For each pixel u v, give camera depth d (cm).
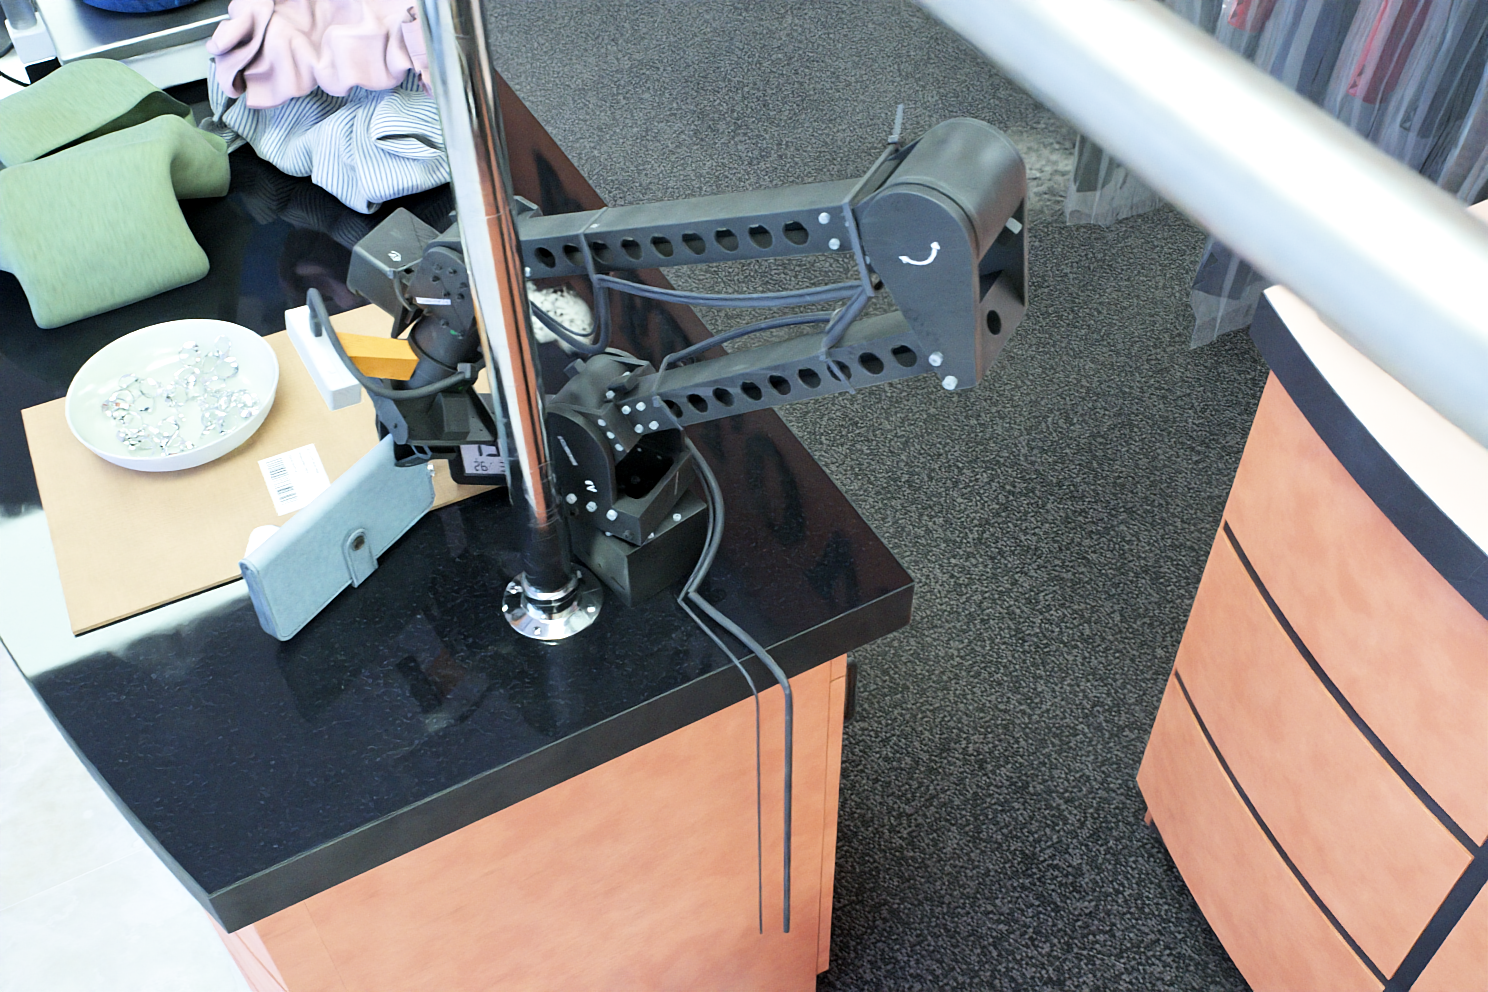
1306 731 156.2
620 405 110.5
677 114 338.0
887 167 88.3
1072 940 198.7
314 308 108.4
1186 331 283.8
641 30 363.9
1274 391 149.1
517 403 103.3
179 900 204.4
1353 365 134.8
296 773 111.1
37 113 151.5
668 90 345.0
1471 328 26.1
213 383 140.0
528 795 115.6
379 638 119.8
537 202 160.6
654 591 122.4
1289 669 156.5
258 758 112.1
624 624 120.5
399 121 153.6
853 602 121.8
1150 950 197.6
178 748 112.8
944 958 197.2
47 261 142.8
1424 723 137.5
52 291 144.1
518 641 119.4
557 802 130.3
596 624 120.5
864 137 330.5
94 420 135.6
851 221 84.9
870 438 264.9
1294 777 160.9
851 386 96.9
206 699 115.9
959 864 206.7
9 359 144.0
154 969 197.5
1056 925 200.2
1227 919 184.7
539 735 113.2
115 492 130.9
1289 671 156.6
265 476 132.0
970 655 231.5
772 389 101.0
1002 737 221.0
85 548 126.4
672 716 118.3
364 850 109.7
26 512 130.0
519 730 113.5
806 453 133.7
